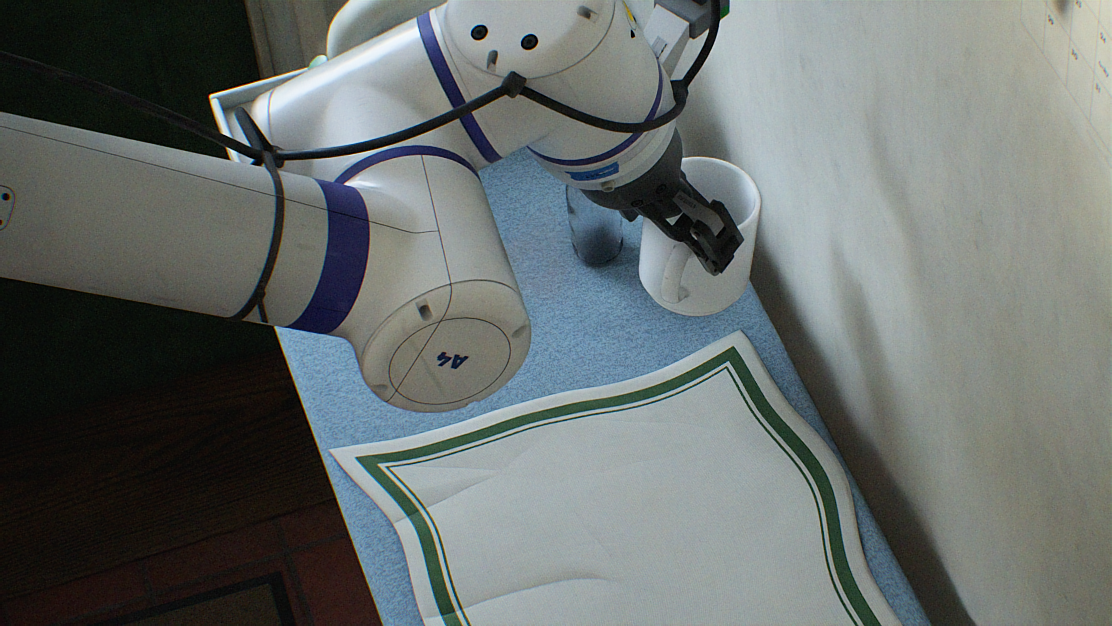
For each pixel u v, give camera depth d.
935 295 1.786
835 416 2.122
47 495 3.123
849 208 1.919
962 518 1.873
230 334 3.206
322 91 1.696
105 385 3.193
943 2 1.607
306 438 3.159
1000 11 1.520
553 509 1.959
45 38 2.841
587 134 1.729
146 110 1.557
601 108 1.712
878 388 1.982
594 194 1.835
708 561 1.922
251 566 3.048
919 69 1.684
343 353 2.067
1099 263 1.486
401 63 1.687
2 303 3.052
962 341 1.759
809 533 1.933
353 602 3.009
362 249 1.580
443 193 1.630
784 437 1.990
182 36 2.884
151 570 3.052
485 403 2.028
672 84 1.811
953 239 1.716
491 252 1.614
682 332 2.064
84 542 3.076
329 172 1.664
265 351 3.250
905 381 1.910
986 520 1.821
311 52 2.633
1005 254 1.630
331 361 2.063
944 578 1.959
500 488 1.974
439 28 1.692
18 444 3.175
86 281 1.518
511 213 2.155
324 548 3.060
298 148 1.688
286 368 3.231
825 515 1.943
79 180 1.493
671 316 2.075
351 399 2.037
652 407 2.017
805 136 1.974
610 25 1.676
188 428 3.178
